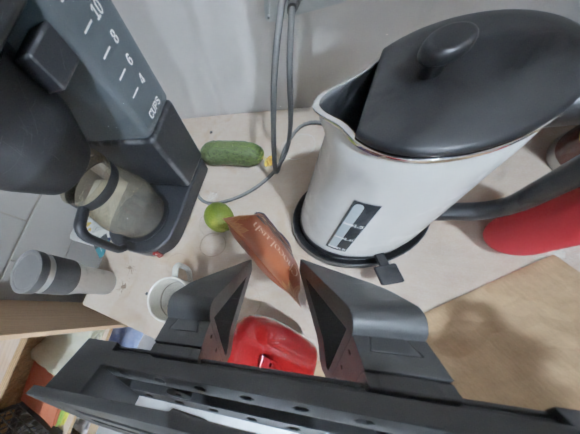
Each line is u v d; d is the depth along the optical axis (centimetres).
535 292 23.5
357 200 17.9
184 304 7.9
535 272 23.8
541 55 10.7
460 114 11.4
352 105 18.1
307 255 33.5
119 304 45.4
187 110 49.4
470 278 25.8
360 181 16.1
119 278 47.2
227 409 7.2
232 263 37.9
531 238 20.8
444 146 11.6
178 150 34.1
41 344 100.0
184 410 43.7
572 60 10.3
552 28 10.9
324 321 9.9
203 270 39.8
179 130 33.0
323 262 32.0
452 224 27.7
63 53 18.1
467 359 24.1
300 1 21.5
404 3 24.6
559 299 22.7
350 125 20.9
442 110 11.7
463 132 11.3
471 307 25.0
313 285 10.4
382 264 26.2
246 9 29.0
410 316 5.8
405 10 25.0
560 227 18.5
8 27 15.0
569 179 15.3
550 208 18.8
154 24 34.0
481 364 23.6
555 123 12.2
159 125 29.5
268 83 38.0
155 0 31.0
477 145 11.2
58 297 106.5
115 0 32.4
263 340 23.2
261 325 24.9
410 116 12.3
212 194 43.2
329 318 9.9
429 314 26.2
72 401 5.0
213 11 30.3
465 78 11.6
